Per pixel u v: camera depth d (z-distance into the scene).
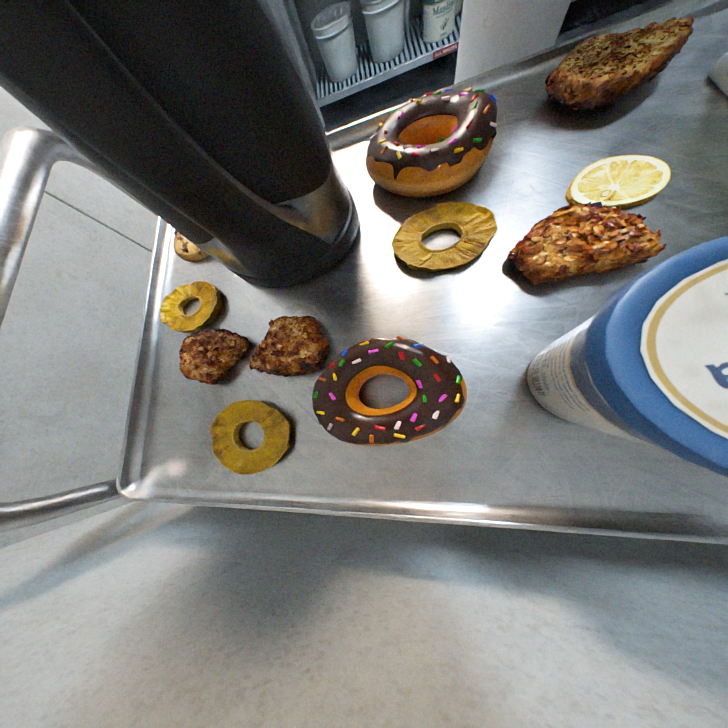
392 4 1.048
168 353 0.237
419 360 0.123
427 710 0.095
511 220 0.169
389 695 0.100
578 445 0.131
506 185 0.176
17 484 0.255
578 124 0.171
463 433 0.148
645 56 0.146
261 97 0.099
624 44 0.152
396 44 1.178
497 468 0.139
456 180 0.170
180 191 0.087
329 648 0.121
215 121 0.098
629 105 0.164
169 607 0.153
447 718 0.092
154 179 0.080
